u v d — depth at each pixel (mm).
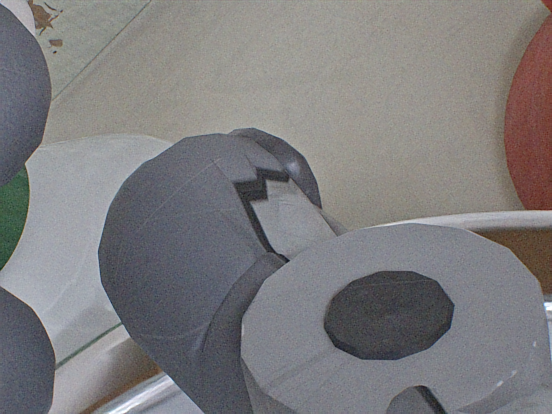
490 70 460
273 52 508
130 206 109
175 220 105
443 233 96
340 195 477
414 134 468
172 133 523
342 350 90
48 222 317
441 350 88
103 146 342
